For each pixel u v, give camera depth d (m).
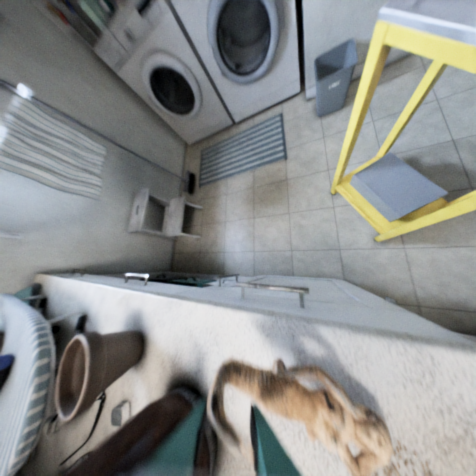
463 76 0.831
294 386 0.133
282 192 1.186
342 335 0.166
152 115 1.549
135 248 1.286
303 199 1.096
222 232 1.379
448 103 0.835
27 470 0.411
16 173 0.578
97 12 0.946
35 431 0.252
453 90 0.837
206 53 1.064
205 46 1.030
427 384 0.132
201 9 0.880
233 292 0.397
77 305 0.488
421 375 0.135
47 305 0.617
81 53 1.067
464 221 0.715
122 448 0.130
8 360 0.319
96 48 1.048
